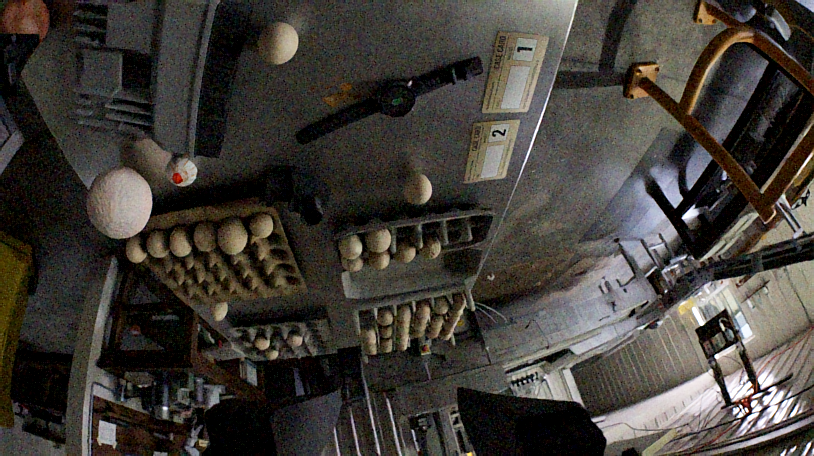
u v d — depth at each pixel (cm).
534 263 294.1
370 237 54.0
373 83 37.6
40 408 205.5
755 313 279.4
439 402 190.7
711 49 91.6
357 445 311.2
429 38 34.4
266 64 32.3
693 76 104.9
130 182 32.8
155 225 42.8
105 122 27.5
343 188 50.1
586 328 241.6
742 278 306.2
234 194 45.6
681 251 433.8
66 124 27.1
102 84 24.5
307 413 11.9
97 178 30.3
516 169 55.4
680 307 437.8
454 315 87.4
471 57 37.3
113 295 155.0
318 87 36.3
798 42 79.3
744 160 159.7
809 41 68.7
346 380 348.8
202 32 23.8
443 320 94.6
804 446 47.9
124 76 25.7
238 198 46.4
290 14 28.6
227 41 25.5
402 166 49.4
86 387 105.3
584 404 723.0
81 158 31.6
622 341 293.9
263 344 79.1
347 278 67.0
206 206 42.8
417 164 49.7
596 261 339.4
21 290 120.5
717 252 209.5
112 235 32.4
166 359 133.8
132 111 27.3
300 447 10.8
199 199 44.3
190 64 25.9
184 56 25.0
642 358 529.3
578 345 272.2
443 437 215.4
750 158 158.2
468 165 52.1
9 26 11.0
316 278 68.4
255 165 42.6
